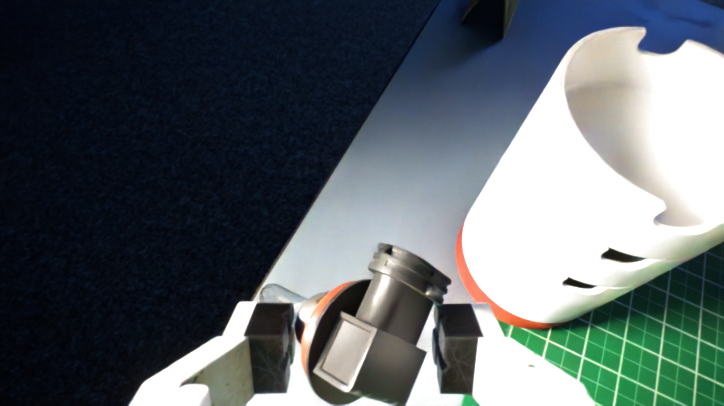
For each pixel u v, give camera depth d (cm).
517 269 24.0
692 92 21.6
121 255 106.6
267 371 11.1
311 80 139.7
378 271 10.6
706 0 182.2
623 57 21.6
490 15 47.8
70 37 138.8
